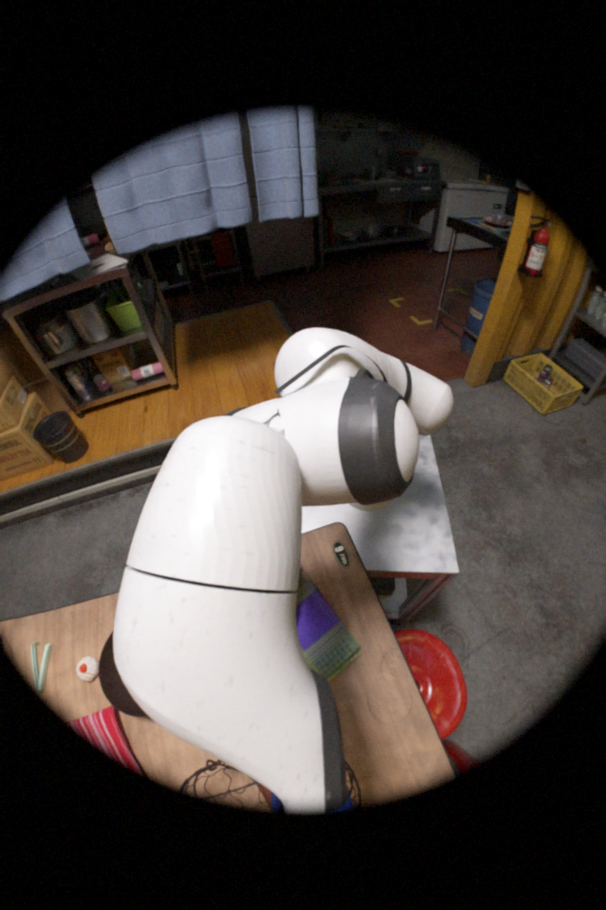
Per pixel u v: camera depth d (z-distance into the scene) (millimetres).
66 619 584
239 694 138
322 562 632
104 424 1721
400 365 456
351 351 313
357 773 407
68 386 1805
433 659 745
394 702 469
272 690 145
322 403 245
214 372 1938
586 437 1707
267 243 3000
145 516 172
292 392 303
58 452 1462
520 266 1396
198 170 912
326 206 3488
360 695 481
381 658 514
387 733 441
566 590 1198
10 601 1341
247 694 139
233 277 3625
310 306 2952
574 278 1606
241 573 153
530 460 1641
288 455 199
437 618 1203
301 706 151
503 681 1026
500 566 1305
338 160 3115
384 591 1098
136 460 1650
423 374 490
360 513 782
